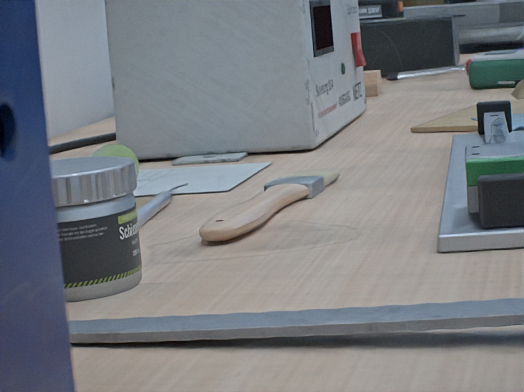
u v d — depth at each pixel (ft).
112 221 1.737
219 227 2.034
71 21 4.485
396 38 5.663
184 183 2.774
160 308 1.645
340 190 2.513
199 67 3.188
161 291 1.745
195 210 2.419
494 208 1.829
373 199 2.370
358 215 2.213
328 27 3.408
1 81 0.576
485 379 1.226
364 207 2.290
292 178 2.517
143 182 2.847
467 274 1.686
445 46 5.632
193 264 1.912
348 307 1.443
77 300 1.722
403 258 1.825
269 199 2.264
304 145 3.164
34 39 0.616
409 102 4.349
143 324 1.481
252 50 3.155
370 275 1.734
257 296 1.668
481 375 1.240
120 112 3.245
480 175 1.875
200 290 1.732
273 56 3.147
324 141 3.386
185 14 3.175
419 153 2.976
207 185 2.712
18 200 0.588
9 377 0.566
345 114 3.635
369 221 2.145
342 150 3.157
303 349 1.395
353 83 3.810
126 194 1.778
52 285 0.623
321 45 3.289
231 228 2.040
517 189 1.821
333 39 3.483
